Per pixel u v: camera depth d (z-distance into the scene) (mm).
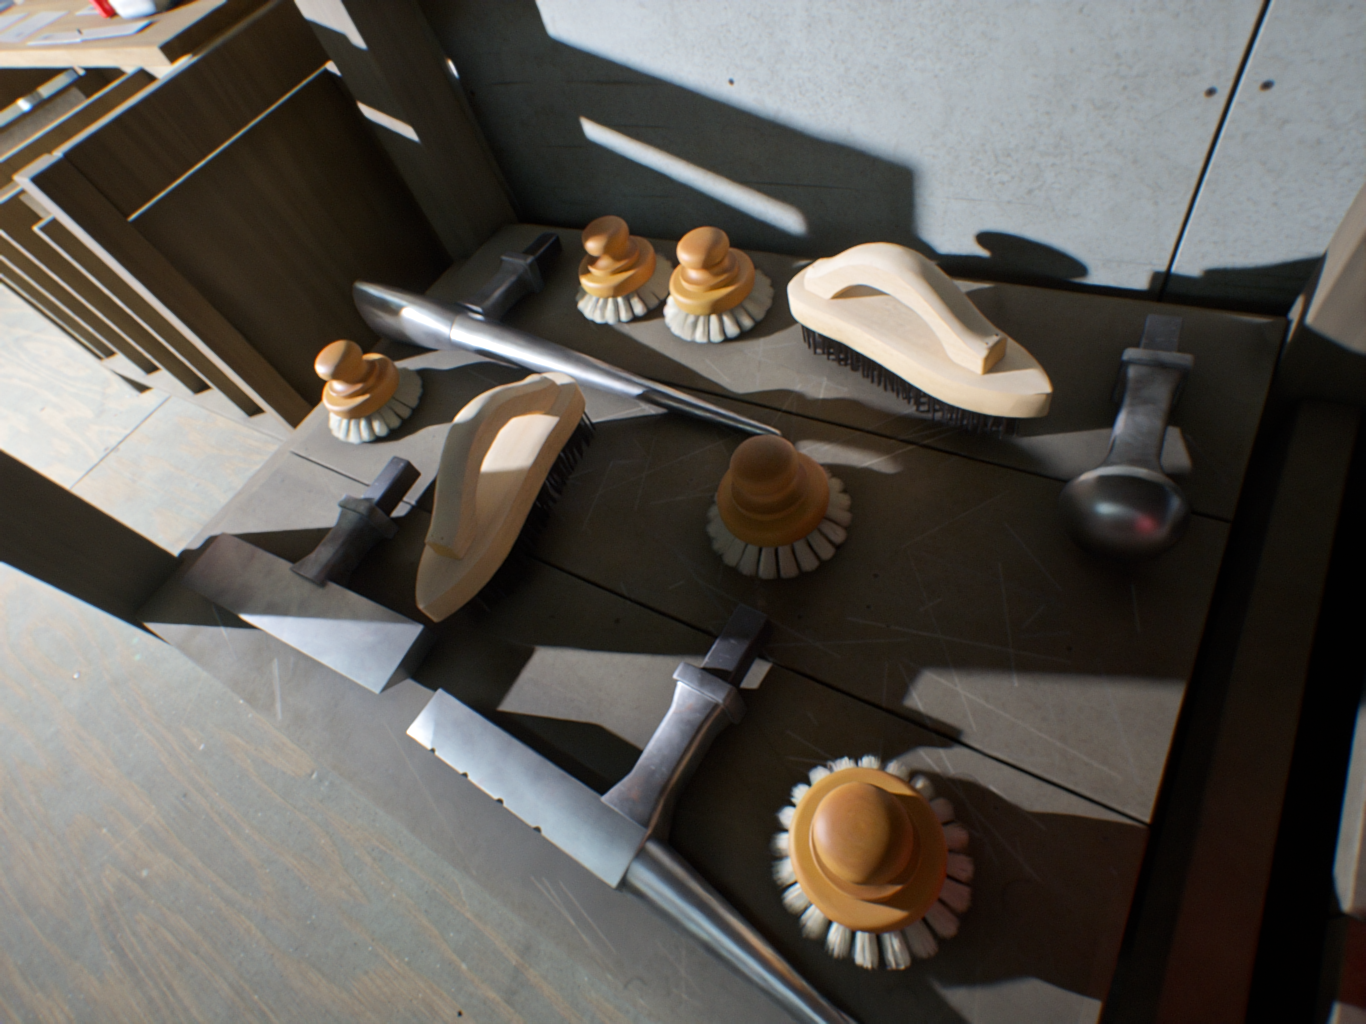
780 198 790
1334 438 518
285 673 634
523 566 627
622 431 686
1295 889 529
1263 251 587
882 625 508
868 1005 389
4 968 785
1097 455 536
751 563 547
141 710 941
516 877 479
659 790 449
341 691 606
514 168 975
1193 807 429
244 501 788
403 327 817
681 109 762
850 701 484
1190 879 400
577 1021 606
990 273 731
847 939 397
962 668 476
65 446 1378
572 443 661
